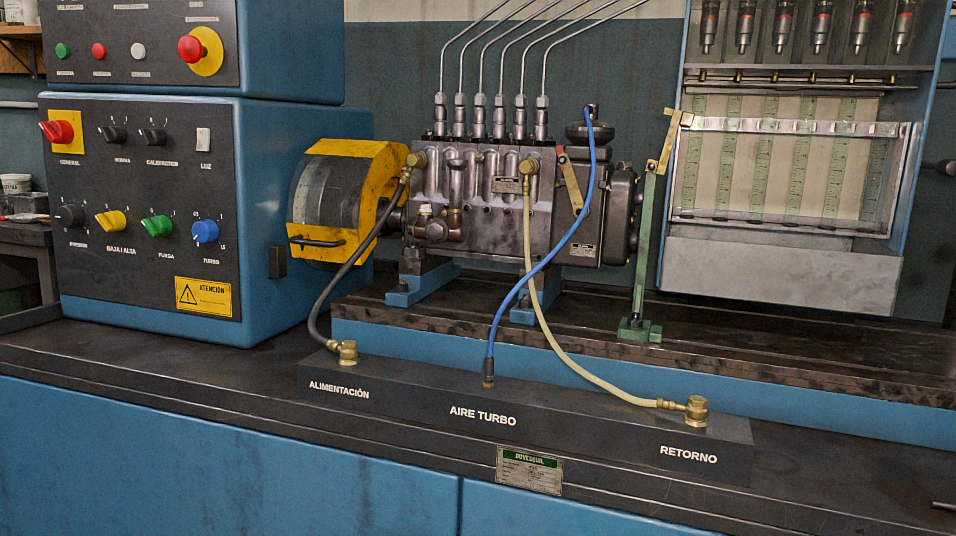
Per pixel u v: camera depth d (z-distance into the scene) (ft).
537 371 3.026
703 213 3.242
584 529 2.211
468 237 3.367
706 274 2.969
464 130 3.396
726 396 2.762
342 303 3.315
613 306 3.473
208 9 3.008
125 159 3.270
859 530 1.907
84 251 3.494
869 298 2.769
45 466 3.084
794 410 2.682
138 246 3.361
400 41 5.303
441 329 3.147
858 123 2.943
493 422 2.474
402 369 2.704
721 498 2.024
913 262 4.424
